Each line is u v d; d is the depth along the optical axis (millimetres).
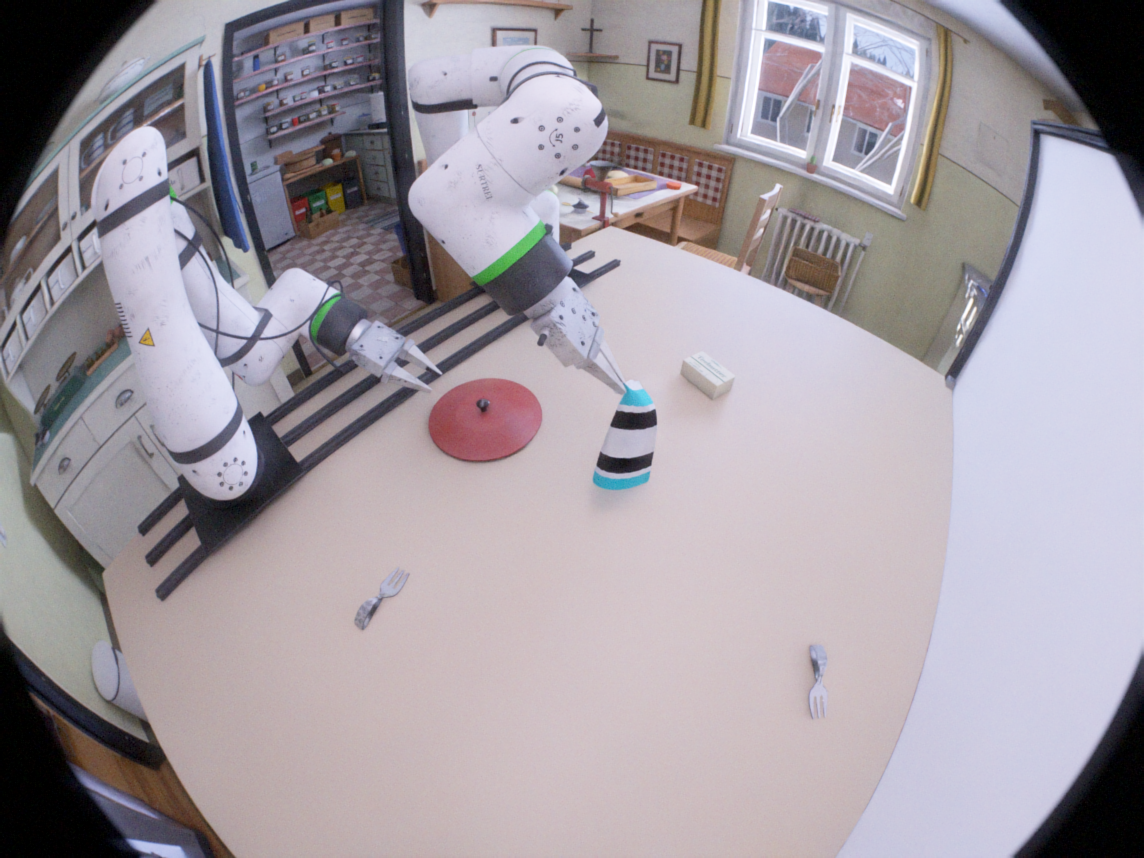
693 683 514
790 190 2223
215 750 358
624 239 1432
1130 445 140
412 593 587
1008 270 684
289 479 676
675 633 563
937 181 1547
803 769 416
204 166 935
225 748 367
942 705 370
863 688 486
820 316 1164
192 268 427
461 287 2421
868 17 1116
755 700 493
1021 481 447
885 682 486
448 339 998
